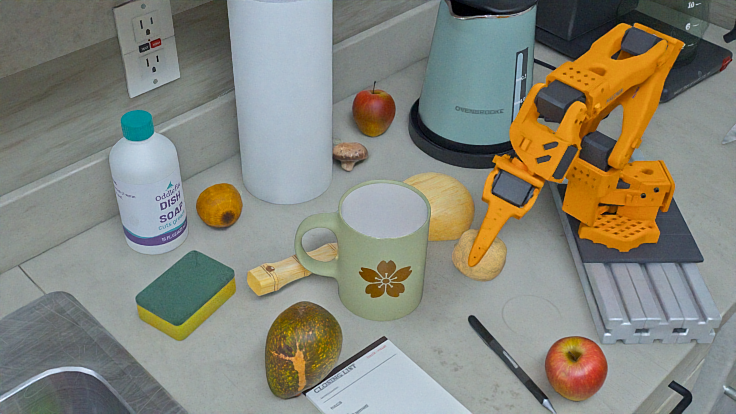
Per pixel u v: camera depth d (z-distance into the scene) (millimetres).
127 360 859
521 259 995
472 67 1055
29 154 925
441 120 1116
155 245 974
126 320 906
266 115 977
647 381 860
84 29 900
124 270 964
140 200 930
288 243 1006
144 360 864
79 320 900
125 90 976
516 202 764
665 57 807
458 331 905
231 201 994
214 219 994
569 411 828
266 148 1009
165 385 841
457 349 886
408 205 916
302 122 988
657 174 934
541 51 1378
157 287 900
